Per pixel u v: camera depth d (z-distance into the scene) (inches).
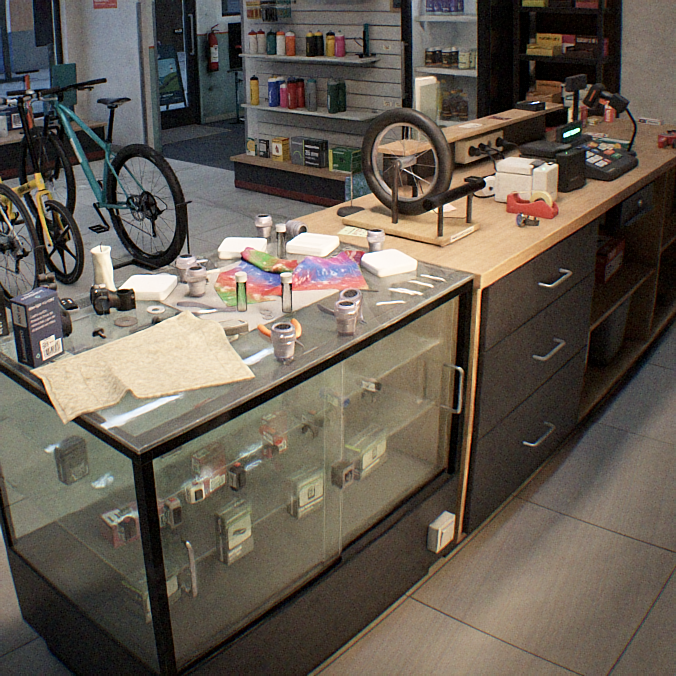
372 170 90.23
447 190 83.90
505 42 179.15
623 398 114.94
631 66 171.43
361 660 69.40
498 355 78.30
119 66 312.38
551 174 92.94
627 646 65.76
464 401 76.04
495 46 175.92
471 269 74.32
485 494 82.13
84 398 52.66
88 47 325.79
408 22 186.20
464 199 98.42
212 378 55.02
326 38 229.64
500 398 80.40
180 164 294.99
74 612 60.58
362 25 224.98
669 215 138.73
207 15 373.92
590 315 104.37
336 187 227.13
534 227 85.83
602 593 74.18
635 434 104.48
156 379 55.26
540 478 97.30
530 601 74.94
